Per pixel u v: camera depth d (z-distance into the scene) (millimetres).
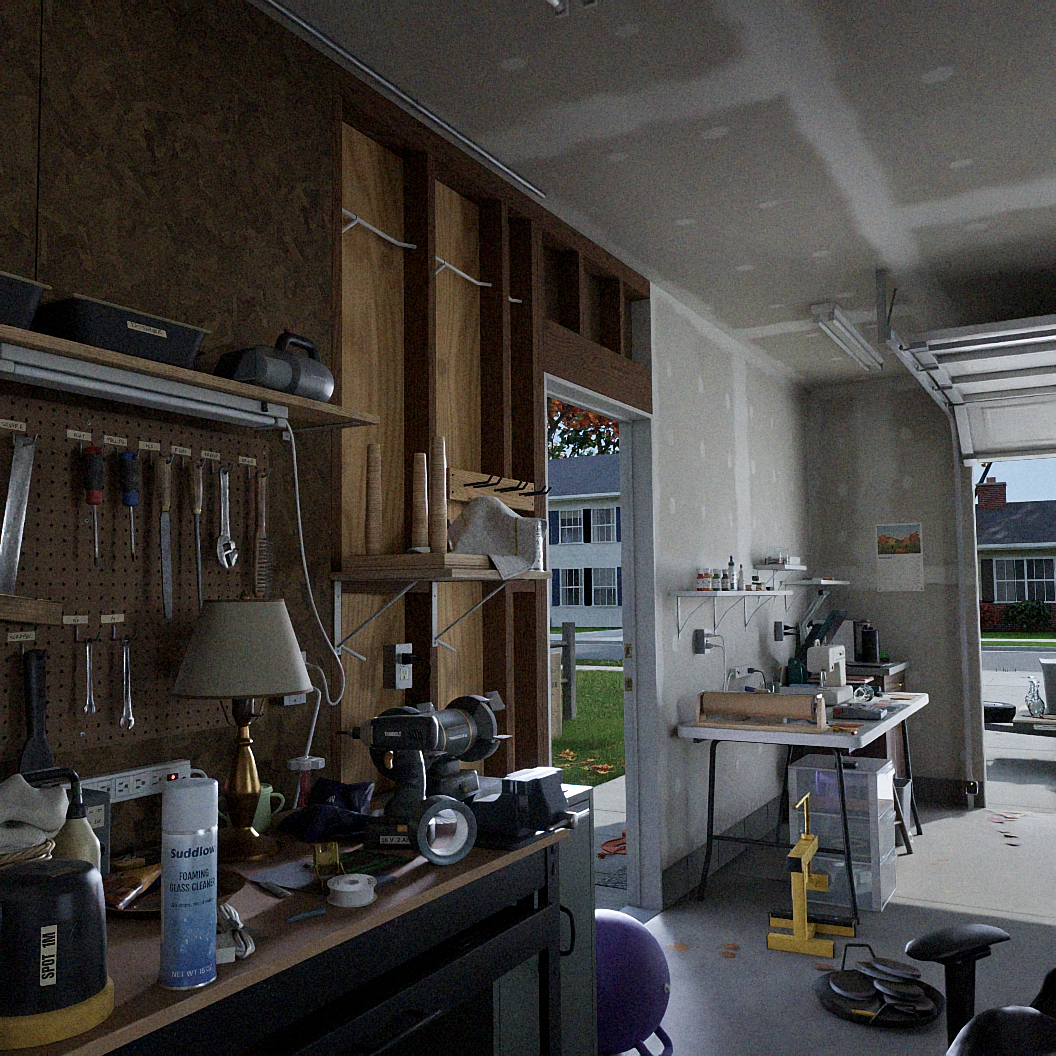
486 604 3103
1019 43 2418
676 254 3892
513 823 1810
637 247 3809
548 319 3398
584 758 7555
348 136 2635
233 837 1757
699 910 4038
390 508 2723
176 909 1157
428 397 2758
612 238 3710
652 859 4056
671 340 4411
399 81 2564
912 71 2543
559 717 8620
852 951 3558
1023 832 5279
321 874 1587
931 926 3814
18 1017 1010
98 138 1857
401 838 1783
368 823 1797
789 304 4583
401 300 2810
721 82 2586
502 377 3118
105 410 1844
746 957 3511
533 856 1867
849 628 5851
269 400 1907
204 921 1168
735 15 2287
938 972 3353
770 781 5432
